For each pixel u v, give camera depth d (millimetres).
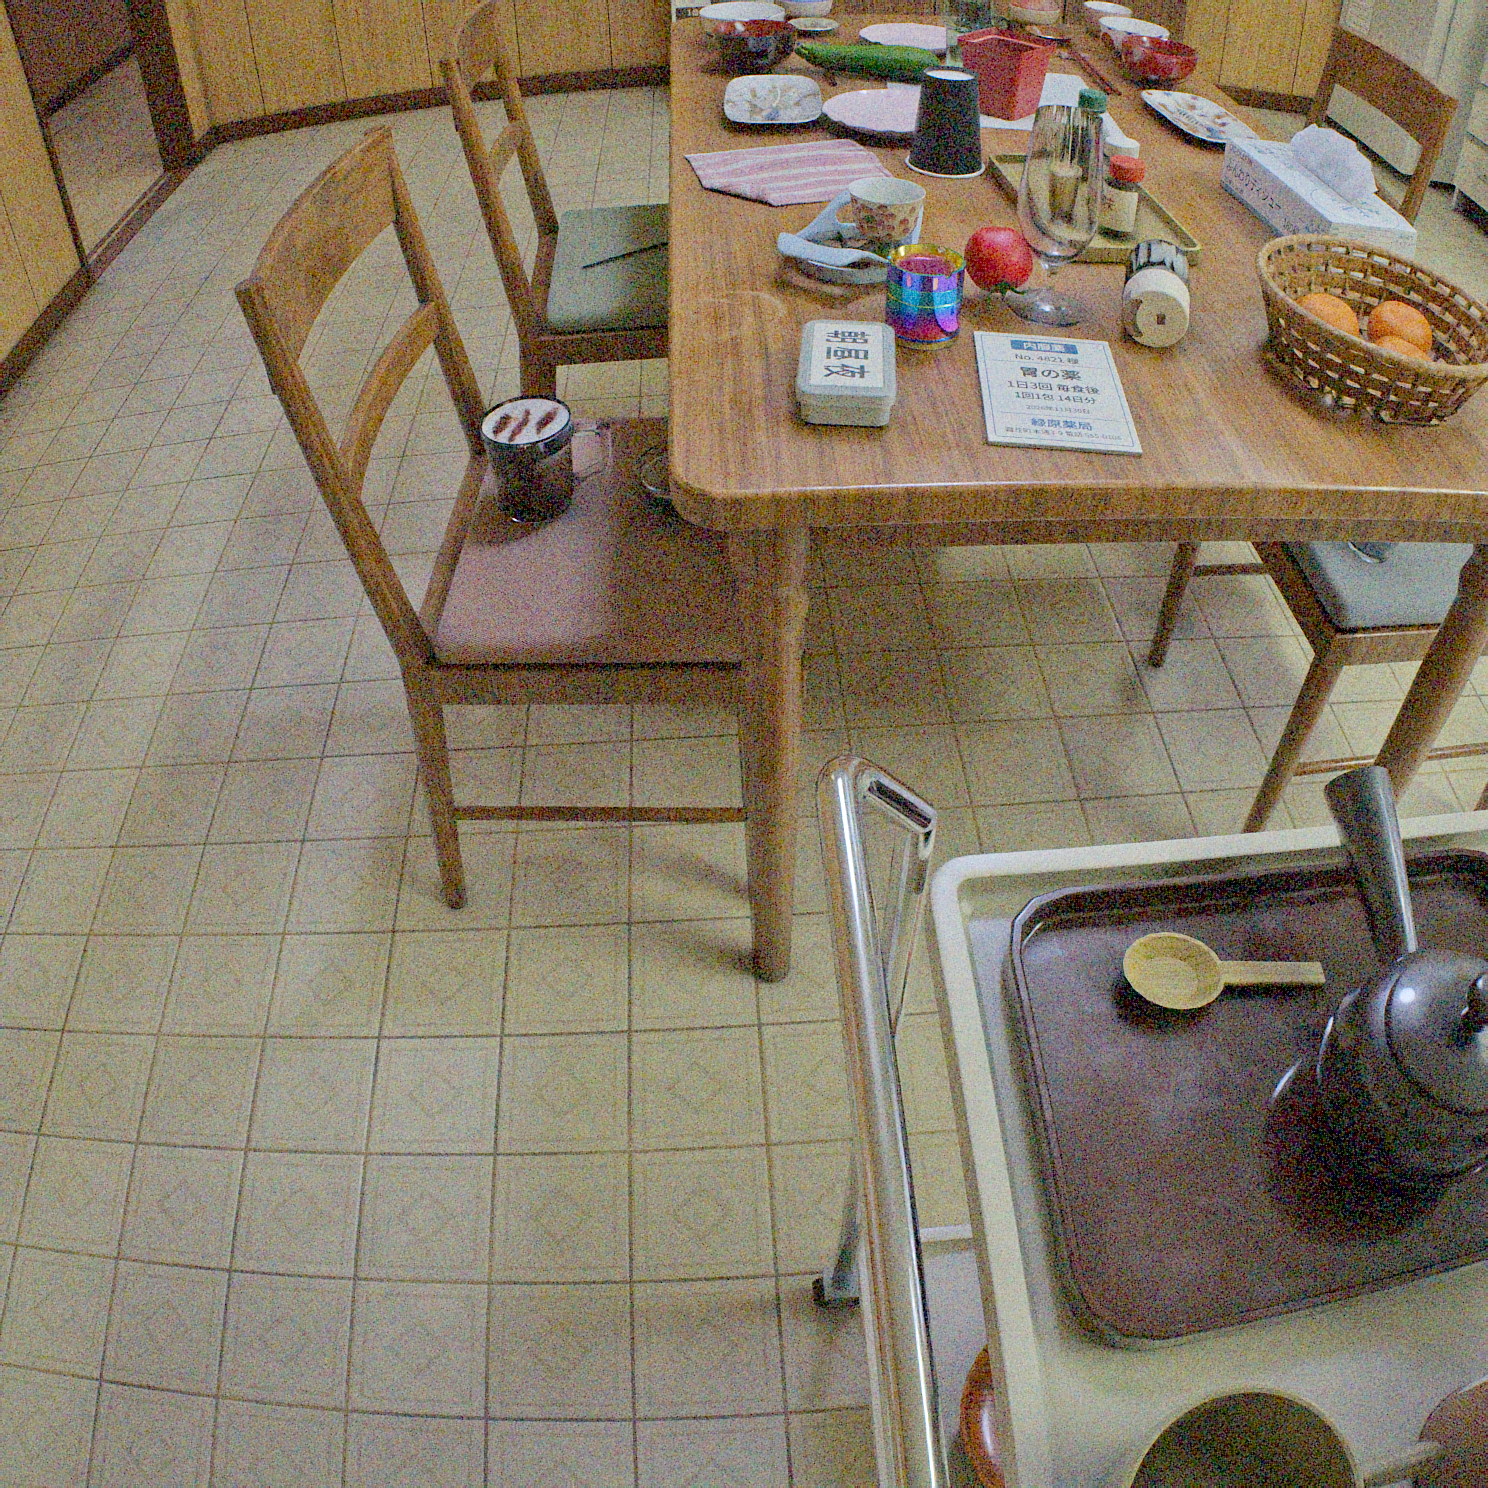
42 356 2569
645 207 1806
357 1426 1012
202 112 3495
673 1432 1021
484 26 1506
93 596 1889
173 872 1485
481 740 1638
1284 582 1248
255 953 1401
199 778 1598
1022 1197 444
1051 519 819
